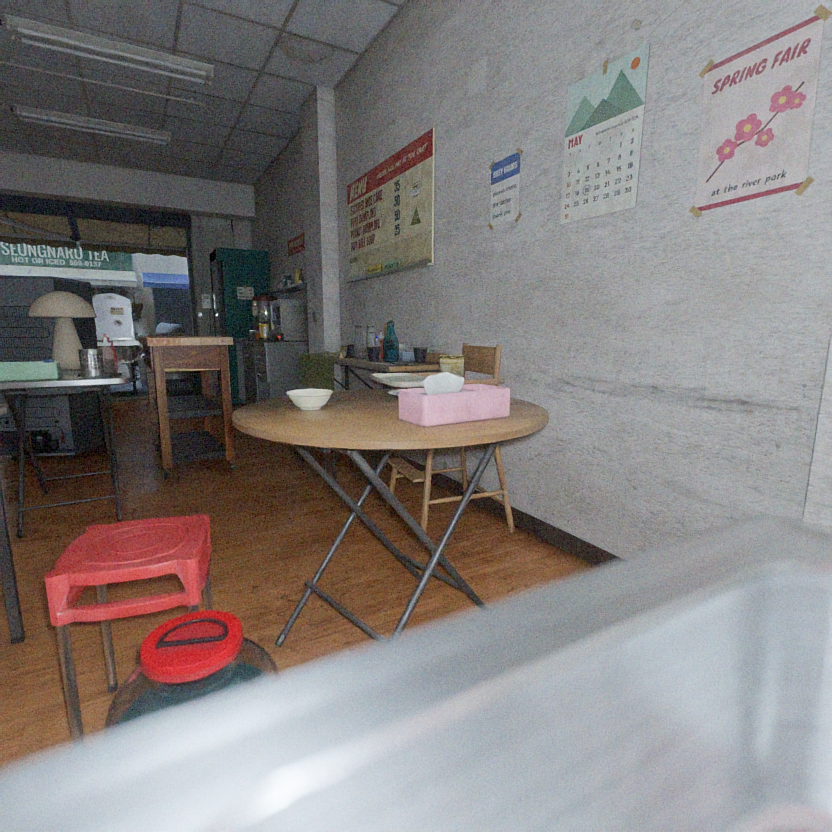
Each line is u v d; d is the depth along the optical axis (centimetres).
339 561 205.7
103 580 100.8
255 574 194.6
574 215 196.6
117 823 11.1
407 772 13.9
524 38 212.5
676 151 159.0
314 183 413.7
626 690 18.6
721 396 153.2
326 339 426.7
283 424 114.6
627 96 172.0
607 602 20.3
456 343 277.1
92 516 254.5
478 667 16.3
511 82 221.6
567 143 196.6
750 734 23.5
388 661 16.4
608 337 187.9
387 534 233.0
